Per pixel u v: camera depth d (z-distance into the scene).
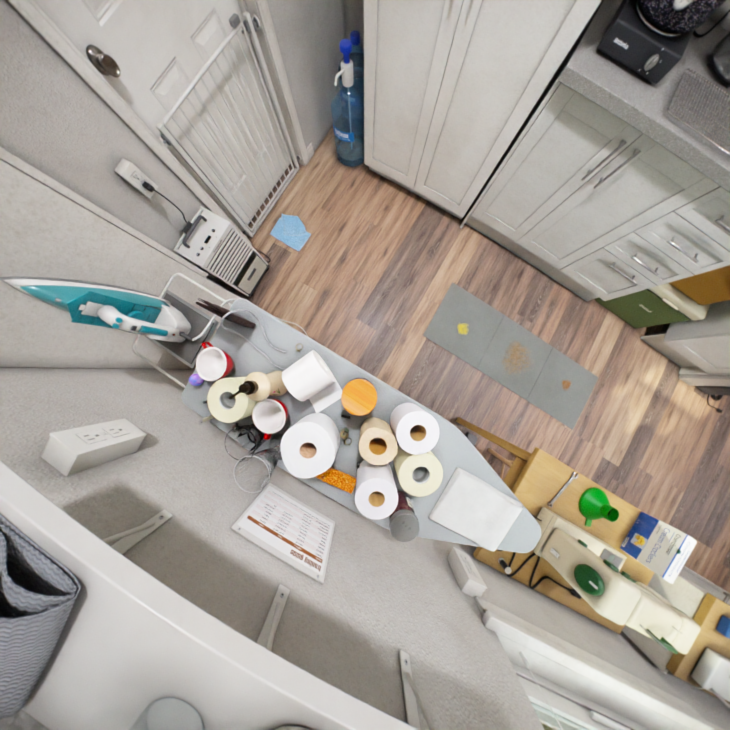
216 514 0.389
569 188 0.923
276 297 1.493
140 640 0.139
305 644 0.278
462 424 1.357
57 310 0.417
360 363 1.477
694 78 0.586
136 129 0.679
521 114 0.785
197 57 0.770
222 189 1.183
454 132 0.979
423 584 0.501
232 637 0.151
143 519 0.309
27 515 0.144
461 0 0.607
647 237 0.904
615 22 0.540
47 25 0.440
